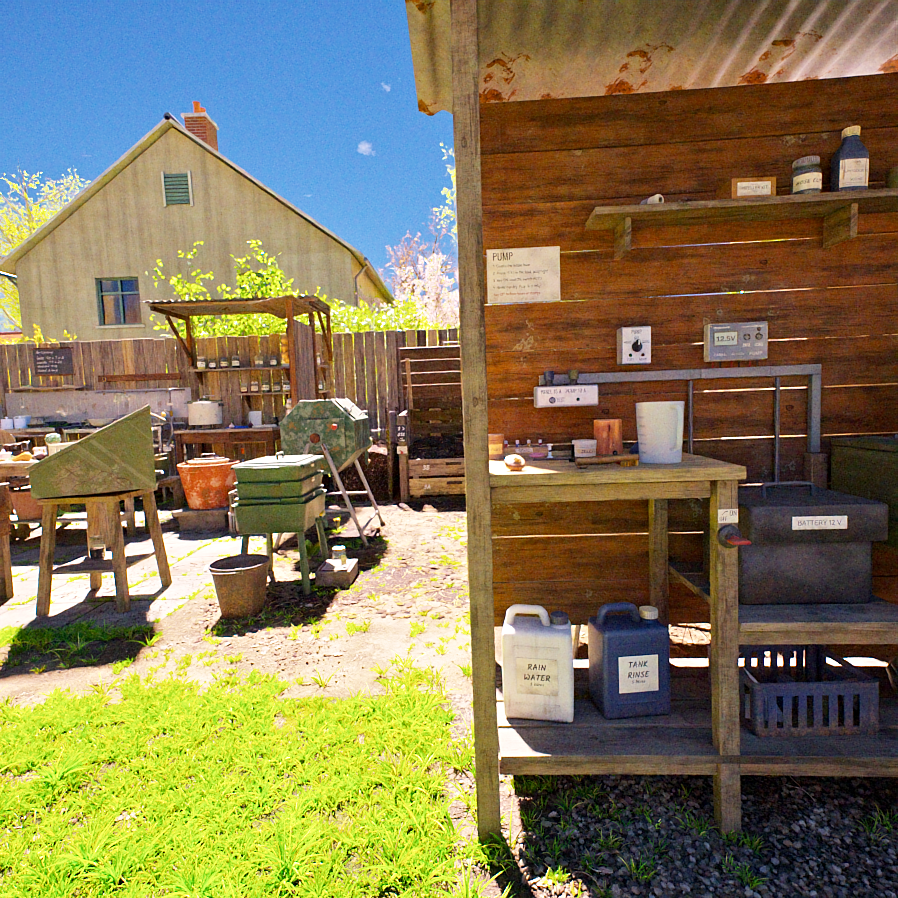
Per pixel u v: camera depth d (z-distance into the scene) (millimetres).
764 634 1326
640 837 1348
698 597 1796
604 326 1740
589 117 1694
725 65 1710
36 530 5164
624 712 1476
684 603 1799
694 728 1438
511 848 1332
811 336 1723
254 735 1796
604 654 1462
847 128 1594
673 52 1646
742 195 1573
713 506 1310
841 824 1381
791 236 1702
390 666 2185
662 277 1723
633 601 1804
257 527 3105
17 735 1865
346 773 1593
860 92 1666
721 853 1303
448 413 6787
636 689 1471
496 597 1817
